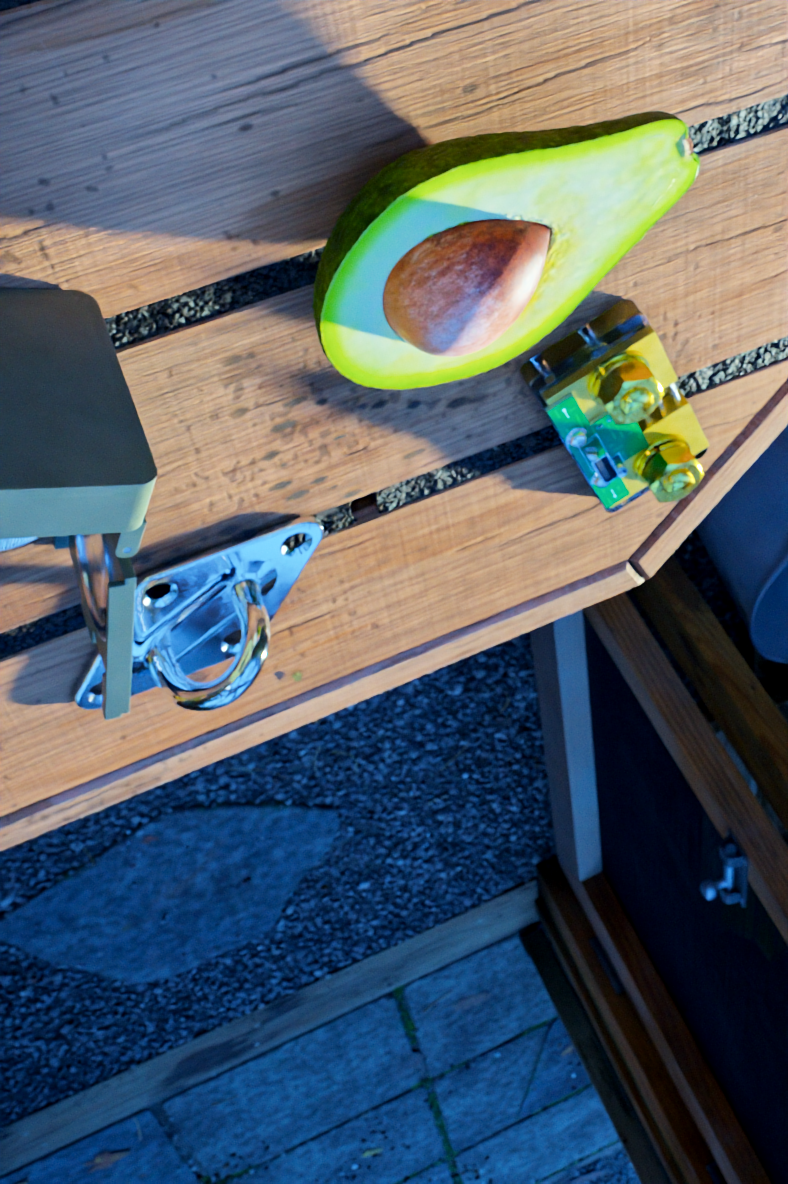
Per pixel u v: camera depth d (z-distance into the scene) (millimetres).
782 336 505
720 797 1451
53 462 328
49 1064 2170
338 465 452
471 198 365
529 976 2683
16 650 443
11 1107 2208
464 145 365
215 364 406
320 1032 2470
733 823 1432
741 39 413
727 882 1461
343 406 437
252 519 450
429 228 365
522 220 376
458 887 2369
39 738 472
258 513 450
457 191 361
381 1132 2843
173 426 413
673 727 1503
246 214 379
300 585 480
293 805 2012
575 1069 3072
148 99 346
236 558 453
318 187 383
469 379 452
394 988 2486
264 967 2268
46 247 360
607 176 379
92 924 1981
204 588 455
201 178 366
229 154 365
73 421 339
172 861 1967
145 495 337
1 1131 2228
